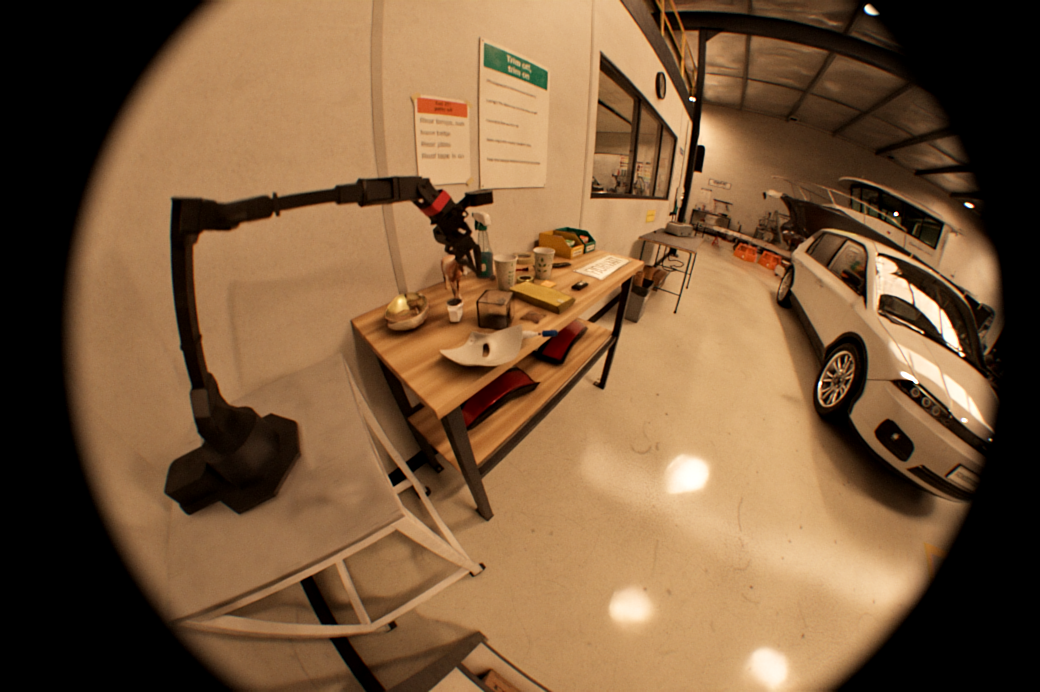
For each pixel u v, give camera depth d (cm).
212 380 21.4
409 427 99.2
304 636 21.2
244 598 11.5
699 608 57.7
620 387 170.5
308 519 23.4
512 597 69.4
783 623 39.1
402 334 61.9
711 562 73.2
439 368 51.9
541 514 100.5
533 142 95.4
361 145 49.6
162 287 22.5
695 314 266.0
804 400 147.8
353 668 31.9
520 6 54.0
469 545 86.6
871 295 100.7
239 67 17.0
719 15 182.0
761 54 241.6
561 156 114.0
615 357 198.3
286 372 55.1
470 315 70.6
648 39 124.8
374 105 46.1
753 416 141.5
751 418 140.2
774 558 65.4
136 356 18.6
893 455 56.8
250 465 23.5
